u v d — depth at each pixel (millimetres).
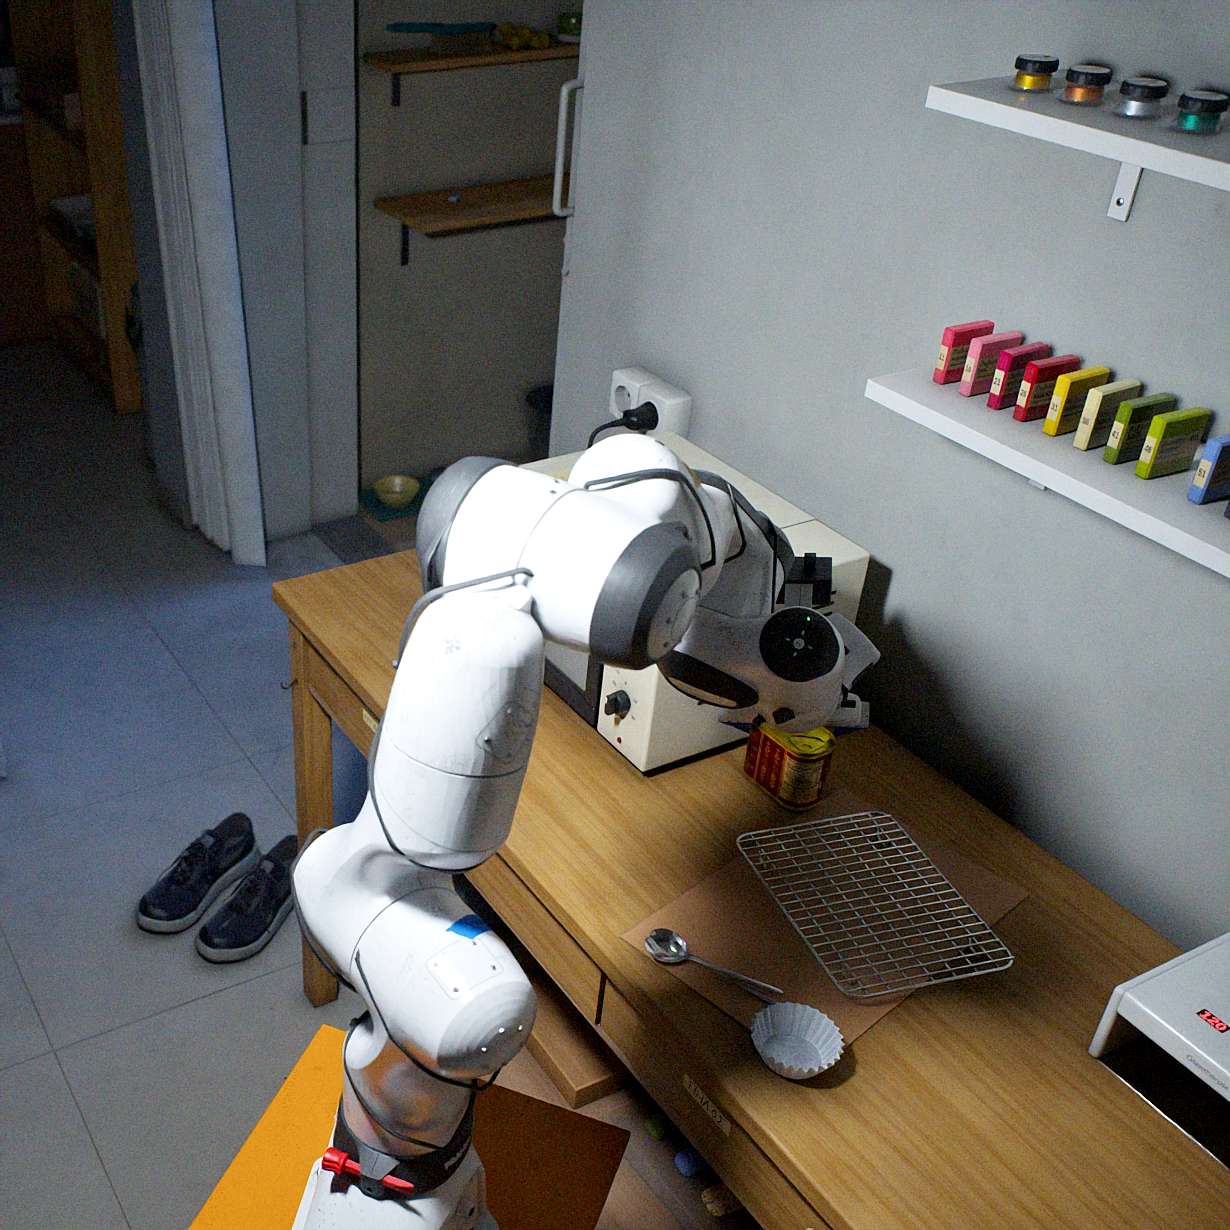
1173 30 1217
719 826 1577
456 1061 1040
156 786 2924
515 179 3760
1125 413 1223
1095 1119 1251
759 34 1642
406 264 3734
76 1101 2261
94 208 4094
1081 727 1497
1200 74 1206
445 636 968
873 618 1731
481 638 962
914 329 1555
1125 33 1255
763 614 1360
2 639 3380
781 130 1652
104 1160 2169
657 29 1794
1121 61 1265
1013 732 1582
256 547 3593
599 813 1593
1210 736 1365
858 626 1758
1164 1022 1226
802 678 1285
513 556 1000
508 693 973
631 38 1843
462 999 1030
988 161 1415
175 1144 2195
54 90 4161
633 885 1496
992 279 1447
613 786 1634
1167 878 1452
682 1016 1346
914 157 1493
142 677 3253
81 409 4494
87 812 2853
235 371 3336
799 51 1595
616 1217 1781
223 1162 2168
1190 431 1212
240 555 3615
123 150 4047
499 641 964
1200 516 1170
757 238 1734
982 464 1521
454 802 1004
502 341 4009
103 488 4040
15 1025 2390
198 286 3276
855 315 1626
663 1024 1349
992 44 1376
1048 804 1565
